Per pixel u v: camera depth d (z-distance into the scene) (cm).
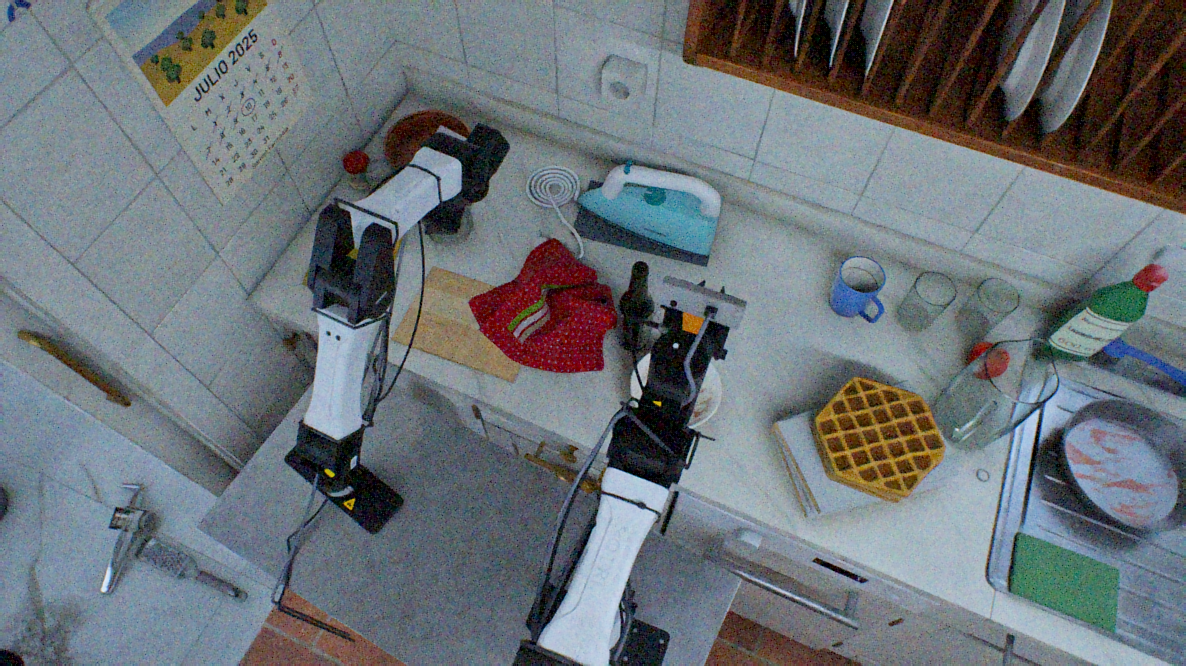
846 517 119.0
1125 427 126.5
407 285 139.1
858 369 131.5
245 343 144.1
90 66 94.7
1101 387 130.2
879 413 113.1
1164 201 84.8
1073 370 131.7
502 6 133.8
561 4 127.9
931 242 137.5
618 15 124.8
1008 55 79.8
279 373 158.6
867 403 113.1
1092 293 120.5
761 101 127.1
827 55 94.7
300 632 194.6
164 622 195.7
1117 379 130.9
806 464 114.4
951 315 136.8
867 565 115.6
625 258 142.3
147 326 119.4
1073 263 127.9
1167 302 126.6
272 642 193.5
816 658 192.5
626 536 71.1
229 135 119.5
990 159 117.8
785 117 127.7
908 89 91.9
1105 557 116.8
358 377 103.3
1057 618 112.1
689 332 81.5
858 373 131.1
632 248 143.1
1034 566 114.5
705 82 128.7
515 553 112.5
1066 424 122.1
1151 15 91.0
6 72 85.7
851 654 177.2
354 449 107.1
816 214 141.1
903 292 139.1
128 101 101.4
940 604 119.5
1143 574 115.7
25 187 92.6
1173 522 116.4
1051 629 111.4
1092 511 120.2
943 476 116.4
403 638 106.8
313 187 145.9
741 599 172.6
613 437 76.9
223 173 121.3
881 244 140.5
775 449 124.3
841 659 192.4
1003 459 123.8
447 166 102.5
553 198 148.2
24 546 204.7
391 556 112.2
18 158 90.5
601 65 135.5
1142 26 92.4
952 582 114.4
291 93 129.2
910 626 140.1
